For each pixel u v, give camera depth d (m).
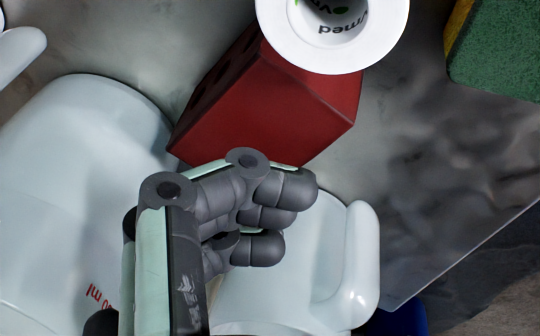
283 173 0.151
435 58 0.230
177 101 0.277
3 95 0.300
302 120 0.203
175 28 0.245
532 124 0.245
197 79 0.264
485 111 0.245
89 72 0.275
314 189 0.152
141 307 0.108
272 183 0.149
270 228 0.168
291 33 0.149
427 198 0.294
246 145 0.218
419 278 0.350
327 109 0.196
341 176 0.294
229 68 0.213
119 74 0.272
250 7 0.229
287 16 0.146
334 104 0.198
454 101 0.244
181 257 0.117
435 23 0.218
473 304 1.922
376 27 0.143
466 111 0.247
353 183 0.297
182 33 0.246
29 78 0.286
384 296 0.374
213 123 0.213
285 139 0.212
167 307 0.107
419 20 0.219
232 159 0.149
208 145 0.223
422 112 0.252
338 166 0.289
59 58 0.272
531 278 1.754
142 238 0.121
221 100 0.203
